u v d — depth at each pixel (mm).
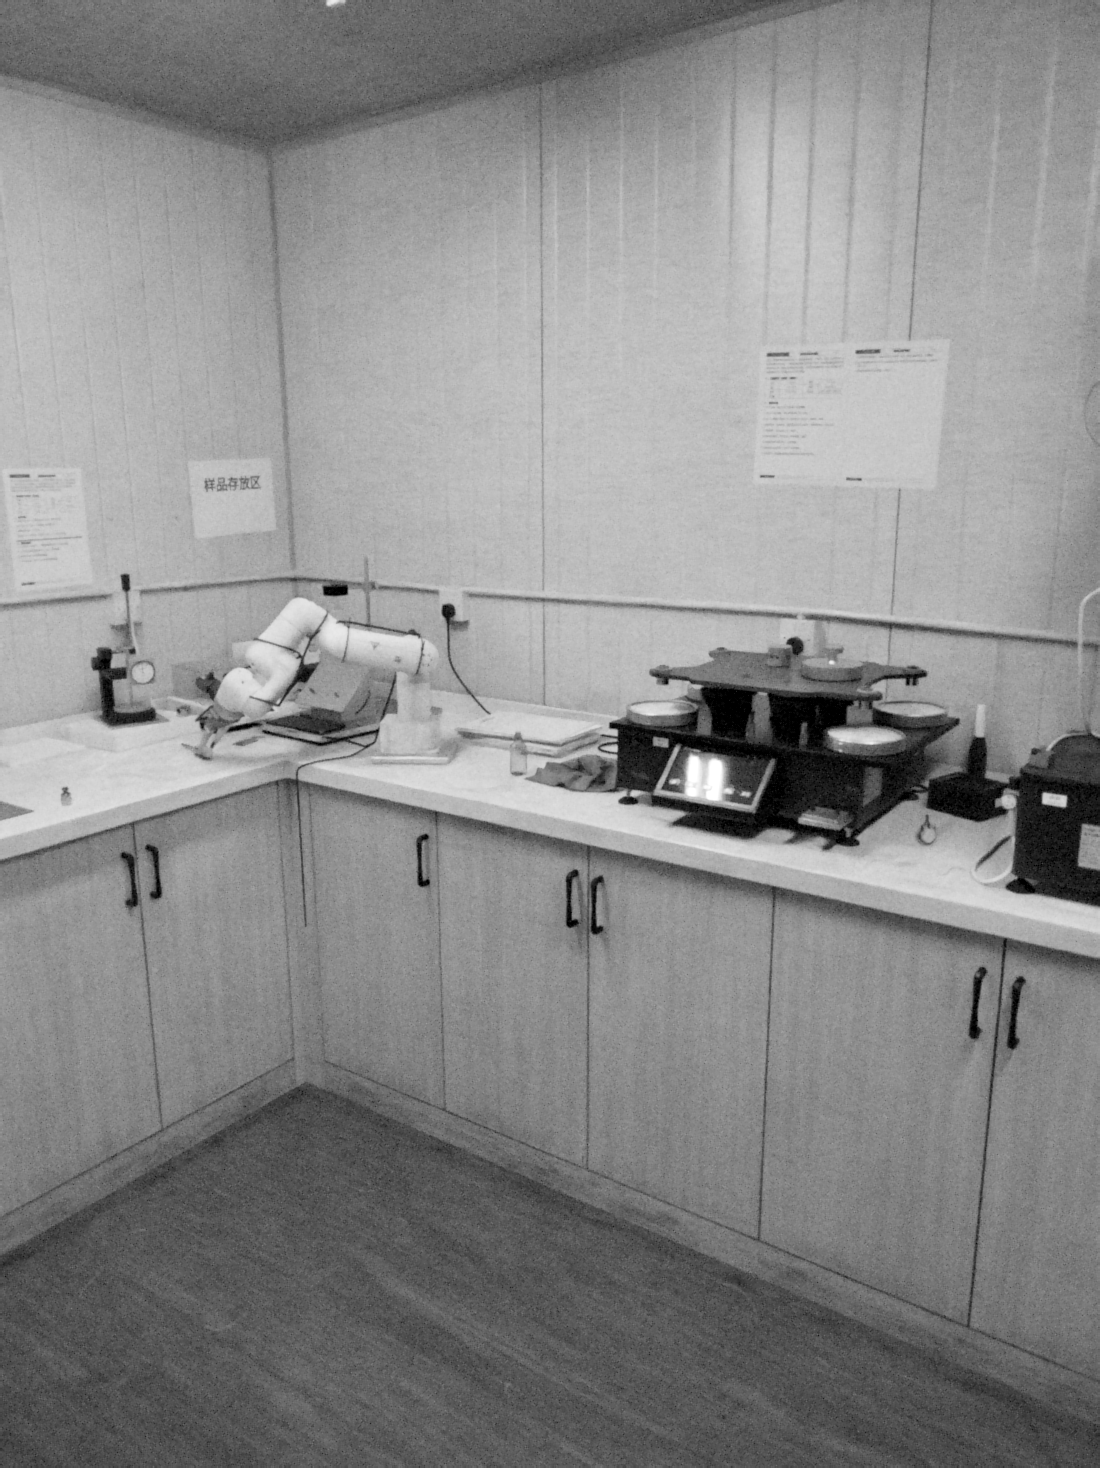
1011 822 2059
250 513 3517
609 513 2966
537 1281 2350
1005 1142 1990
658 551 2905
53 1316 2260
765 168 2558
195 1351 2170
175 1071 2739
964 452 2432
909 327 2447
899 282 2441
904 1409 2031
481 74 2856
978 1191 2037
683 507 2840
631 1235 2487
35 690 3029
